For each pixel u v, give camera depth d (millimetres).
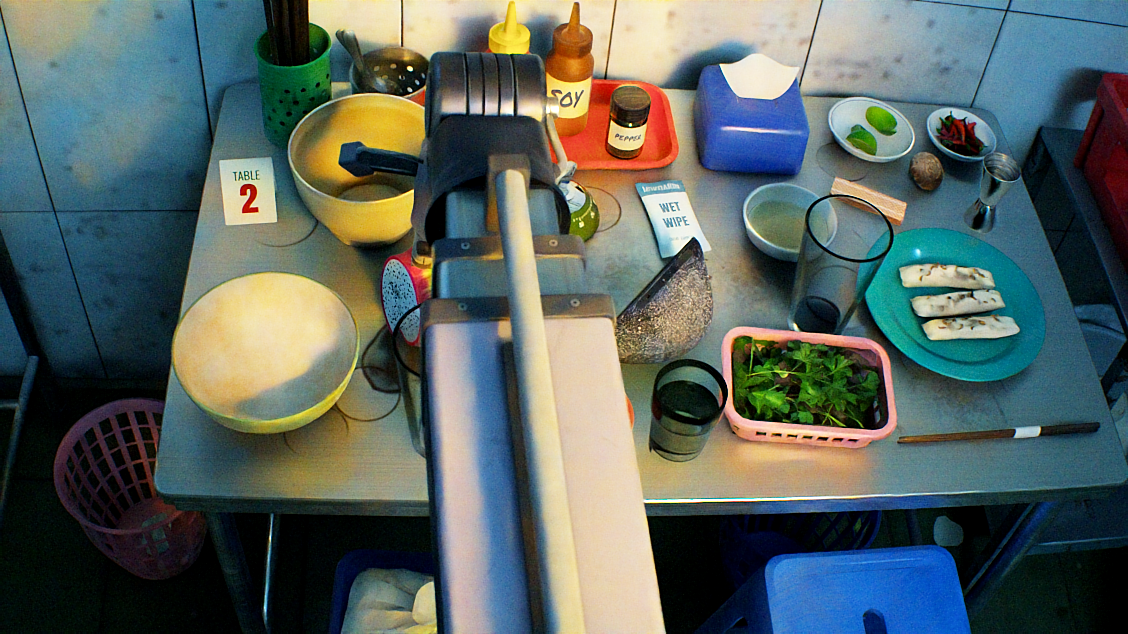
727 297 1276
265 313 1191
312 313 1186
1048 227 1740
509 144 699
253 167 1269
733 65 1351
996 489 1138
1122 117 1357
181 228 1692
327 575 1767
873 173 1413
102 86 1481
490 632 498
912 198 1391
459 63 743
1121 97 1425
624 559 524
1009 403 1207
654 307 1157
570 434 564
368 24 1432
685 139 1427
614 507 540
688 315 1177
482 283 628
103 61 1450
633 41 1465
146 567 1653
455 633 498
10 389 1935
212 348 1164
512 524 532
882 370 1171
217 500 1093
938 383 1219
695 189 1374
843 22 1443
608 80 1447
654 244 1317
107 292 1792
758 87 1373
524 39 1313
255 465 1114
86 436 1889
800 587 1308
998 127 1489
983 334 1235
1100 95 1408
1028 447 1172
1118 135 1367
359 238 1250
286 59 1323
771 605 1295
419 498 1103
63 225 1675
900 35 1458
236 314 1182
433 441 561
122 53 1442
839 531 1859
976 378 1201
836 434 1119
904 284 1286
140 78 1476
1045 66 1493
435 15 1426
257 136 1391
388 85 1372
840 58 1488
